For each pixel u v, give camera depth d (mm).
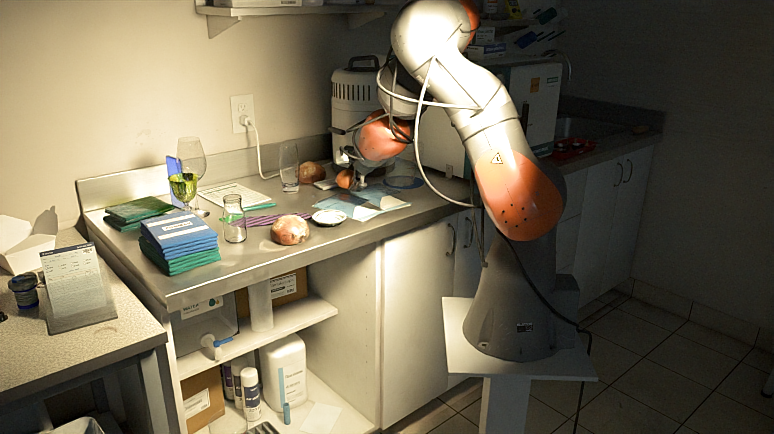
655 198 2814
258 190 1876
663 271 2873
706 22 2452
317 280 2014
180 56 1751
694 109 2576
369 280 1767
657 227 2842
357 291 1834
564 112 3046
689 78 2560
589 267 2651
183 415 1420
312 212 1700
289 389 1988
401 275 1783
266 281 1767
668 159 2720
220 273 1337
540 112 2046
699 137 2589
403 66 1314
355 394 2004
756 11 2303
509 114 1192
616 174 2556
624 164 2580
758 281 2543
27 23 1467
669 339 2671
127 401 1870
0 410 1045
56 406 1812
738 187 2514
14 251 1365
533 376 1254
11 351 1111
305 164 1950
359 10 1853
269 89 1985
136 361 1199
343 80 1910
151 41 1682
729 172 2527
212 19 1740
